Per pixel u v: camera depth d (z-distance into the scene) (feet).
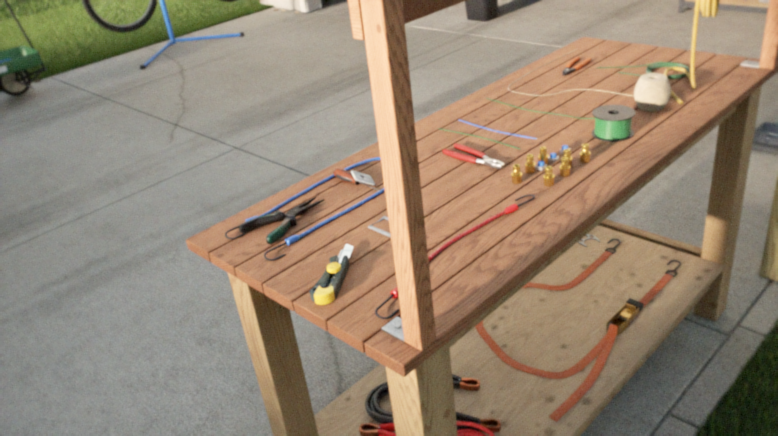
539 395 6.039
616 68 6.860
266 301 5.007
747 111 6.502
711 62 6.709
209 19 23.739
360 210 4.922
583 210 4.580
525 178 5.062
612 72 6.775
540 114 6.066
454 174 5.246
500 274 4.058
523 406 5.950
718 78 6.331
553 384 6.134
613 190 4.766
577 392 6.003
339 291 4.078
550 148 5.452
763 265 8.268
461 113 6.291
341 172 5.308
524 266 4.101
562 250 4.805
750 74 6.328
